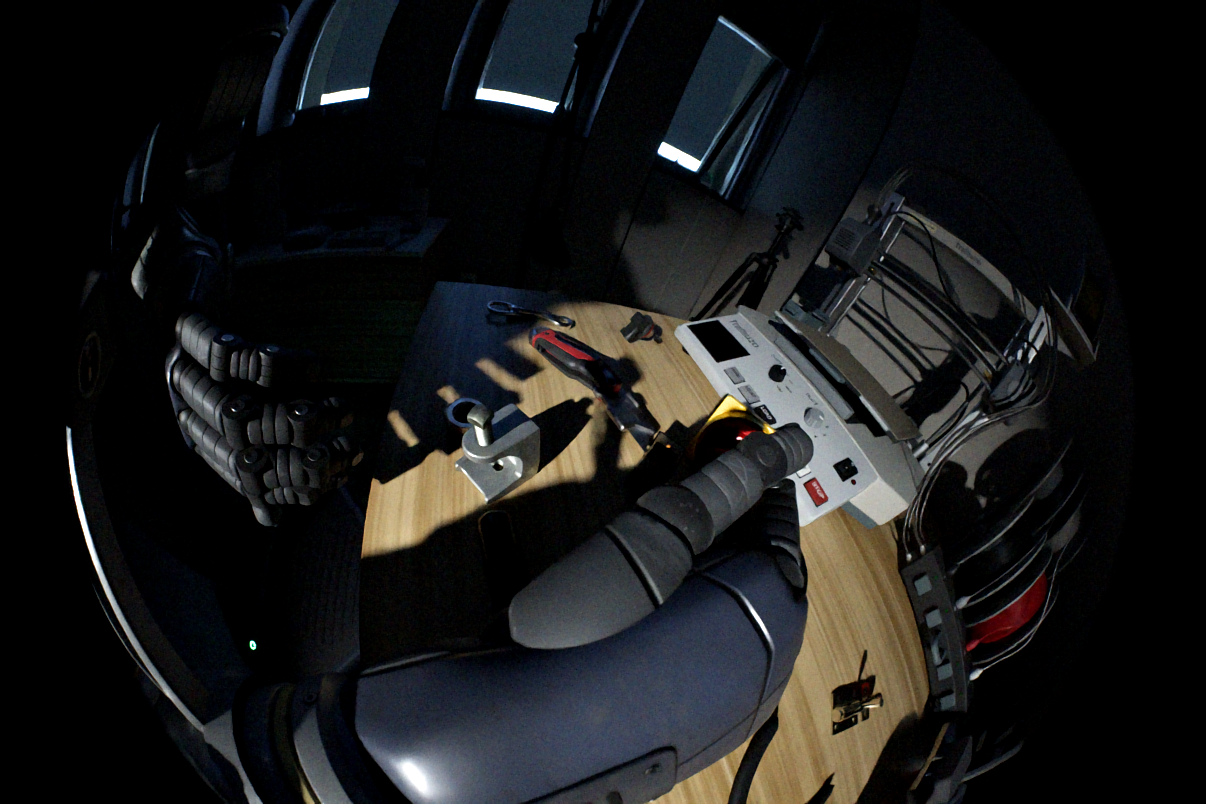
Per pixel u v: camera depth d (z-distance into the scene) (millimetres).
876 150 381
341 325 685
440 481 158
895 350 490
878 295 512
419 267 664
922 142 239
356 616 373
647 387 294
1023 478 174
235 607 218
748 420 192
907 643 155
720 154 1399
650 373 315
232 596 226
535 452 166
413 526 134
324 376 781
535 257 1098
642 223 1287
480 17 416
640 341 361
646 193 1168
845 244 340
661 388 302
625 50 614
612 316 386
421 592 114
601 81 795
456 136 766
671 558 53
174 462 117
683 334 368
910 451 326
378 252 583
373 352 798
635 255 1419
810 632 155
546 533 160
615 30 598
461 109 773
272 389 778
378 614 98
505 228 1143
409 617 104
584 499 184
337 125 498
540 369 259
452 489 158
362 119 539
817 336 378
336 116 461
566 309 357
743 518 116
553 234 1041
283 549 369
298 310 580
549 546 155
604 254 1376
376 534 123
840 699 114
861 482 214
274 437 68
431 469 161
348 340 730
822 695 119
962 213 234
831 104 638
